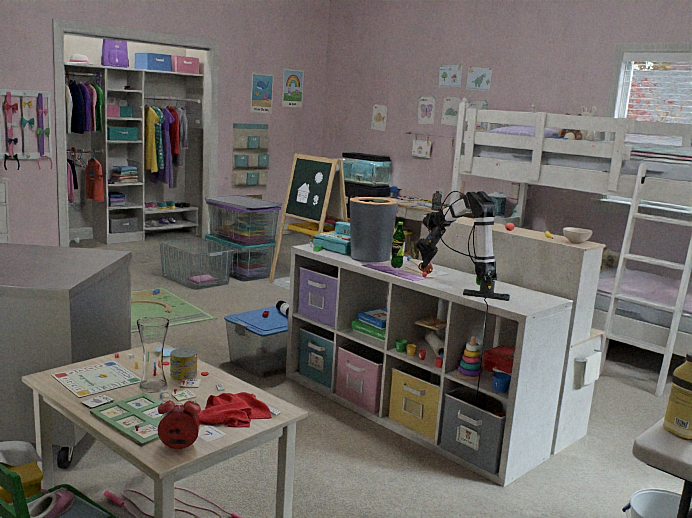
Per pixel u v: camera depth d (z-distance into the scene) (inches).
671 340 152.50
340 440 124.83
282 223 227.73
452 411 118.45
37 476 85.84
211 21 267.05
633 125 160.96
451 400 118.34
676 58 204.13
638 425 138.69
